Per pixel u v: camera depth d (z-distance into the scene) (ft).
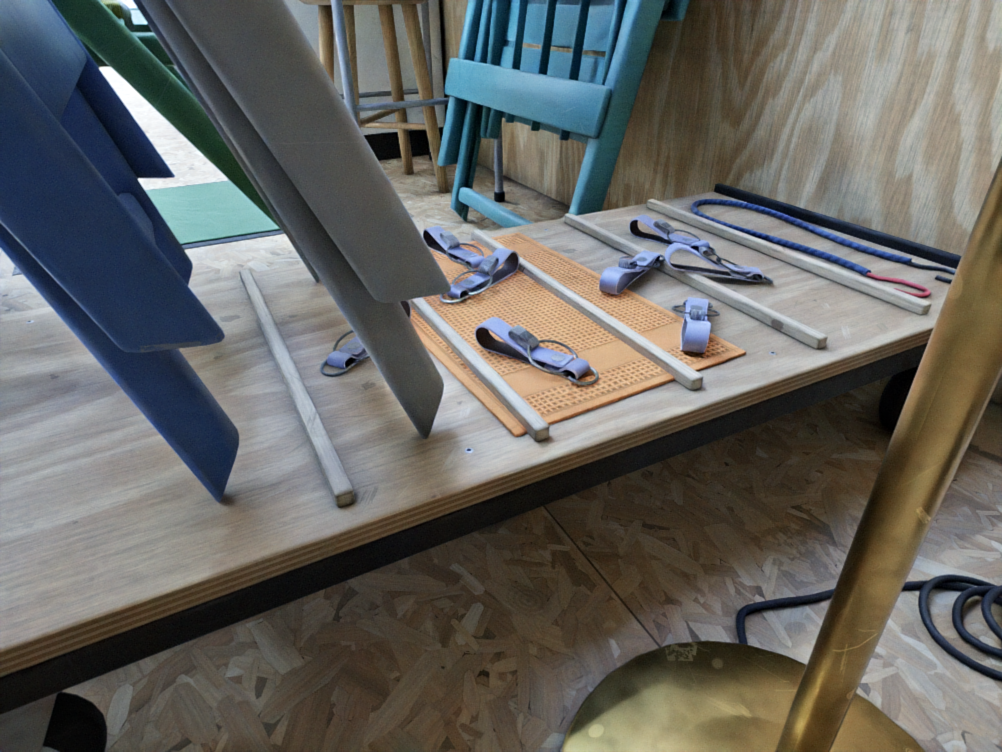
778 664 1.553
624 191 4.341
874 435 2.419
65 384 1.730
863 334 1.928
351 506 1.305
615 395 1.634
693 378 1.649
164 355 1.119
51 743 1.244
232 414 1.597
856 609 0.884
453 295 2.147
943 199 2.562
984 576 1.843
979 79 2.361
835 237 2.615
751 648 1.594
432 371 1.399
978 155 2.420
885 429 2.451
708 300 2.153
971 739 1.451
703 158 3.633
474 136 4.460
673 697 1.469
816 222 2.829
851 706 1.462
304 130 0.969
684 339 1.780
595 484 1.548
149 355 1.104
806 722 1.031
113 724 1.498
